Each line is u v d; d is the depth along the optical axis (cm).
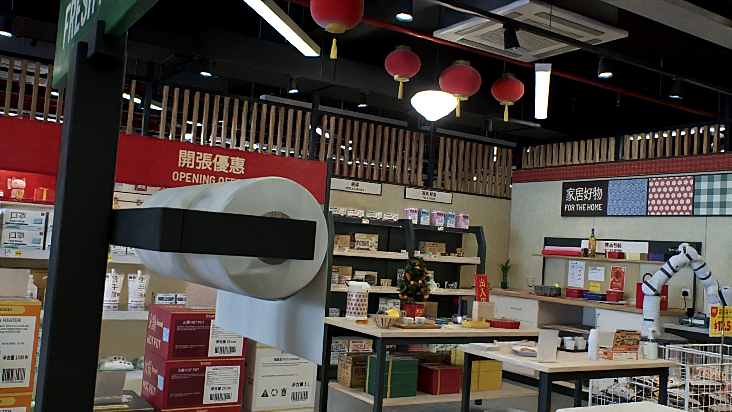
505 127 737.0
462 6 383.6
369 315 691.4
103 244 57.5
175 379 246.3
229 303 74.2
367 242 706.7
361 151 725.9
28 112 926.8
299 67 578.0
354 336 702.9
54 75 76.4
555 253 742.6
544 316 695.9
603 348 364.7
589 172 738.3
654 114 779.4
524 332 516.7
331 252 650.2
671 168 657.1
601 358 336.3
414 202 757.5
